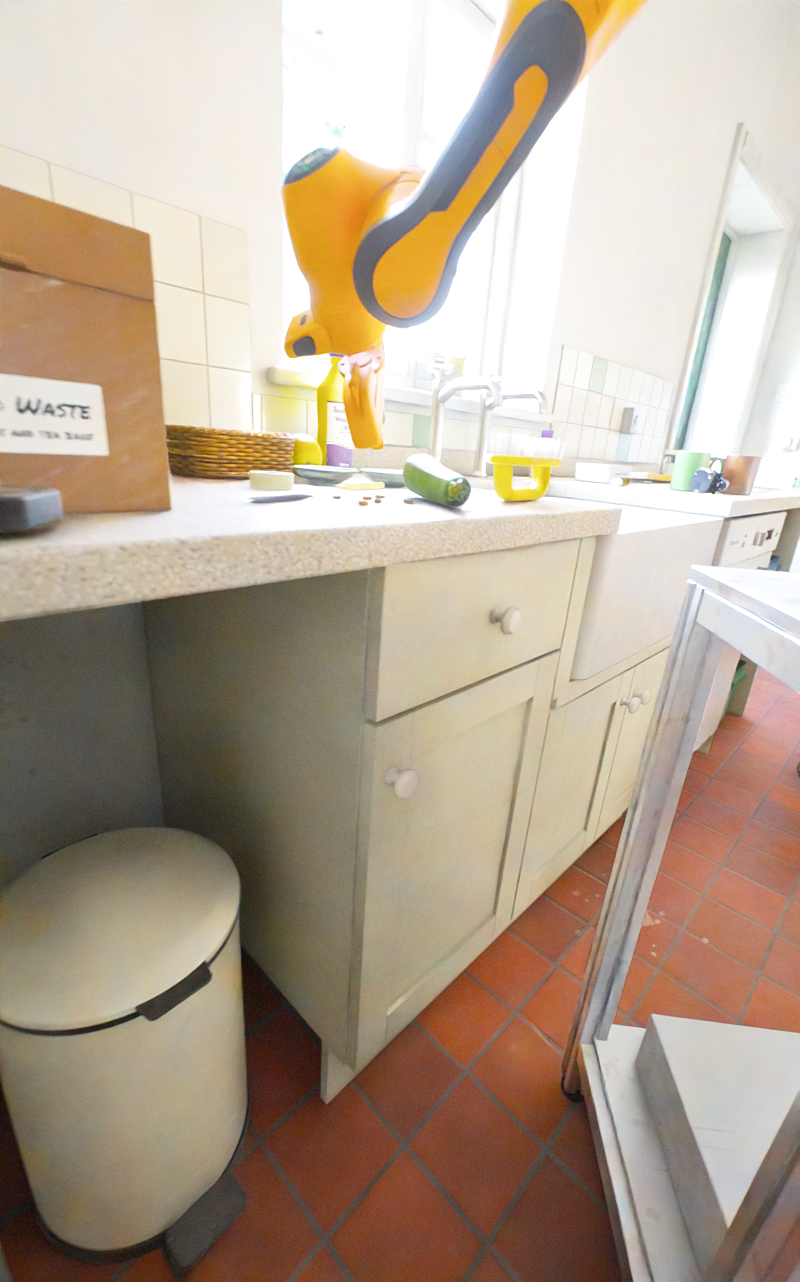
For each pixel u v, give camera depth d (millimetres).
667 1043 729
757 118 2075
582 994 841
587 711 1009
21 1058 554
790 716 2342
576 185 1447
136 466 425
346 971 727
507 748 836
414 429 1281
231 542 371
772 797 1751
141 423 419
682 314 2112
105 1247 670
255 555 387
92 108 717
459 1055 942
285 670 675
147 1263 683
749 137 2028
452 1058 937
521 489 764
